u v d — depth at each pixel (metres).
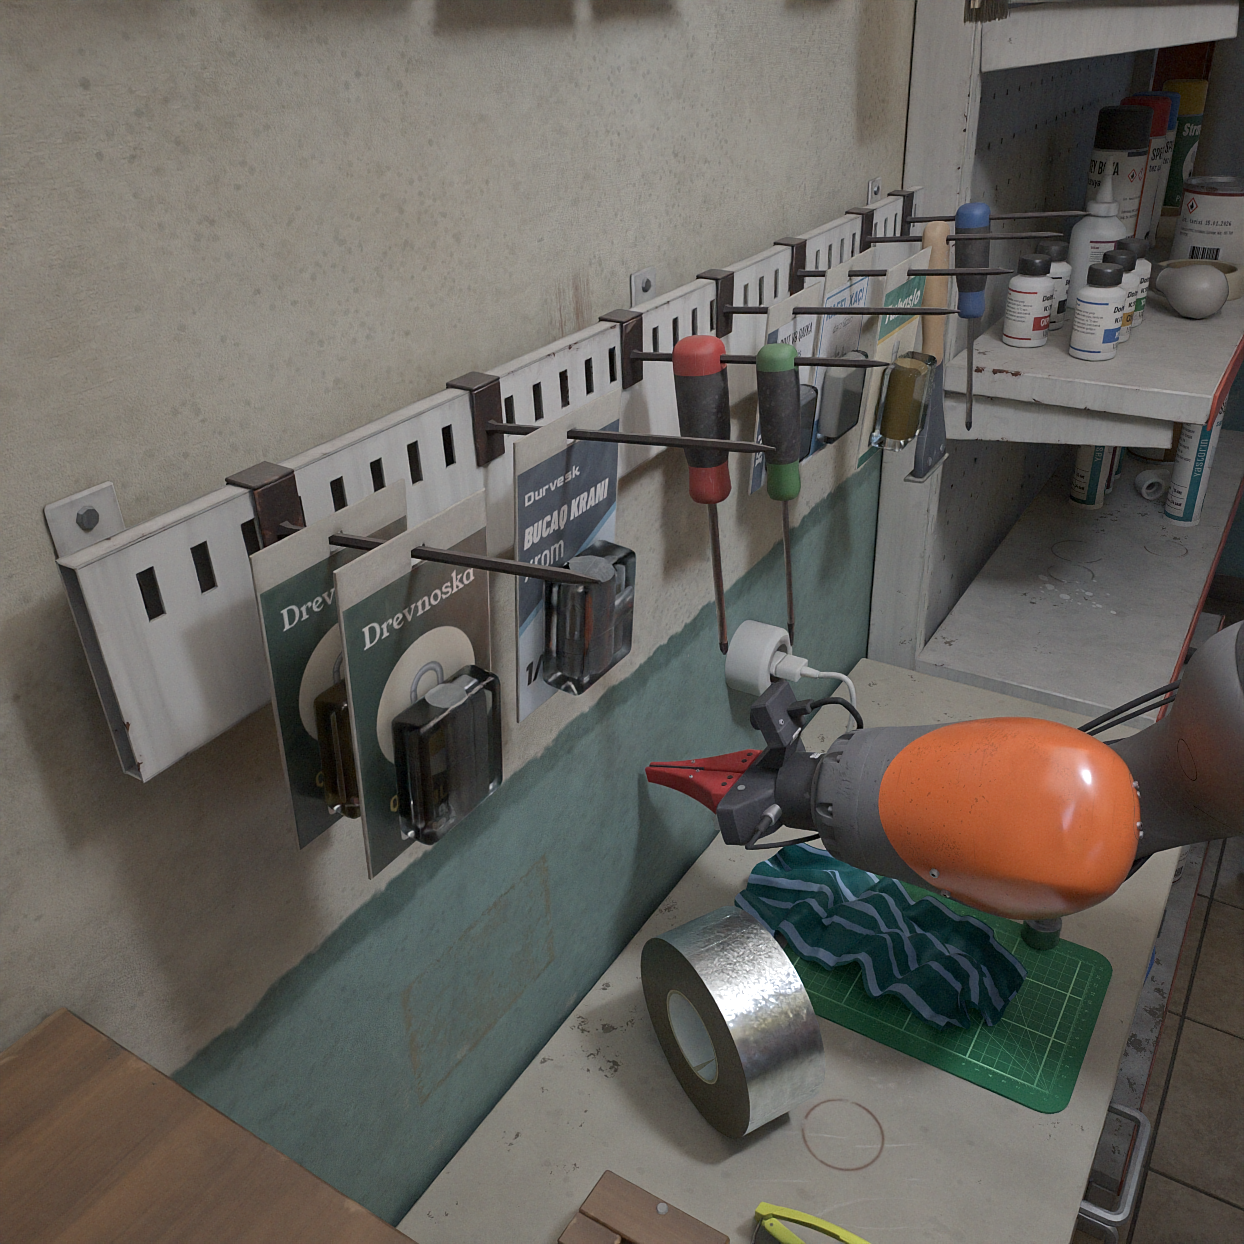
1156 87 2.705
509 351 0.634
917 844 0.706
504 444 0.581
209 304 0.458
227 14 0.434
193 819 0.515
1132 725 1.219
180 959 0.528
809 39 0.860
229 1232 0.379
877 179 1.037
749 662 0.990
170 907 0.515
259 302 0.479
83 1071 0.441
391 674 0.435
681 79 0.720
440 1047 0.743
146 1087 0.433
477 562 0.407
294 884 0.584
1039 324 1.176
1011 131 1.265
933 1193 0.740
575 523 0.571
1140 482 1.698
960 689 1.268
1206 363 1.119
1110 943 0.925
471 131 0.566
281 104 0.465
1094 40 0.969
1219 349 1.159
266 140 0.463
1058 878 0.648
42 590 0.424
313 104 0.479
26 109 0.378
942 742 0.716
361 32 0.492
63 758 0.449
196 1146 0.409
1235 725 0.612
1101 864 0.644
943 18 1.013
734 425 0.905
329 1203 0.387
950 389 1.164
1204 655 0.651
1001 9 0.846
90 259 0.410
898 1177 0.751
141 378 0.439
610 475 0.586
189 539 0.429
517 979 0.812
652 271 0.739
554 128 0.622
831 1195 0.742
